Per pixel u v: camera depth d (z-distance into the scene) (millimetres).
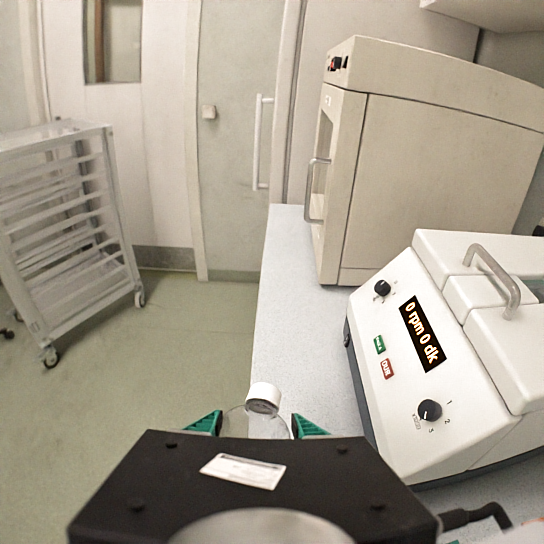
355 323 454
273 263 719
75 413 957
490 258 329
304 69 850
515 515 283
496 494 312
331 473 120
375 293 461
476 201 608
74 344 1253
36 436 800
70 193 1526
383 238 618
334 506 95
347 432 387
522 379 225
